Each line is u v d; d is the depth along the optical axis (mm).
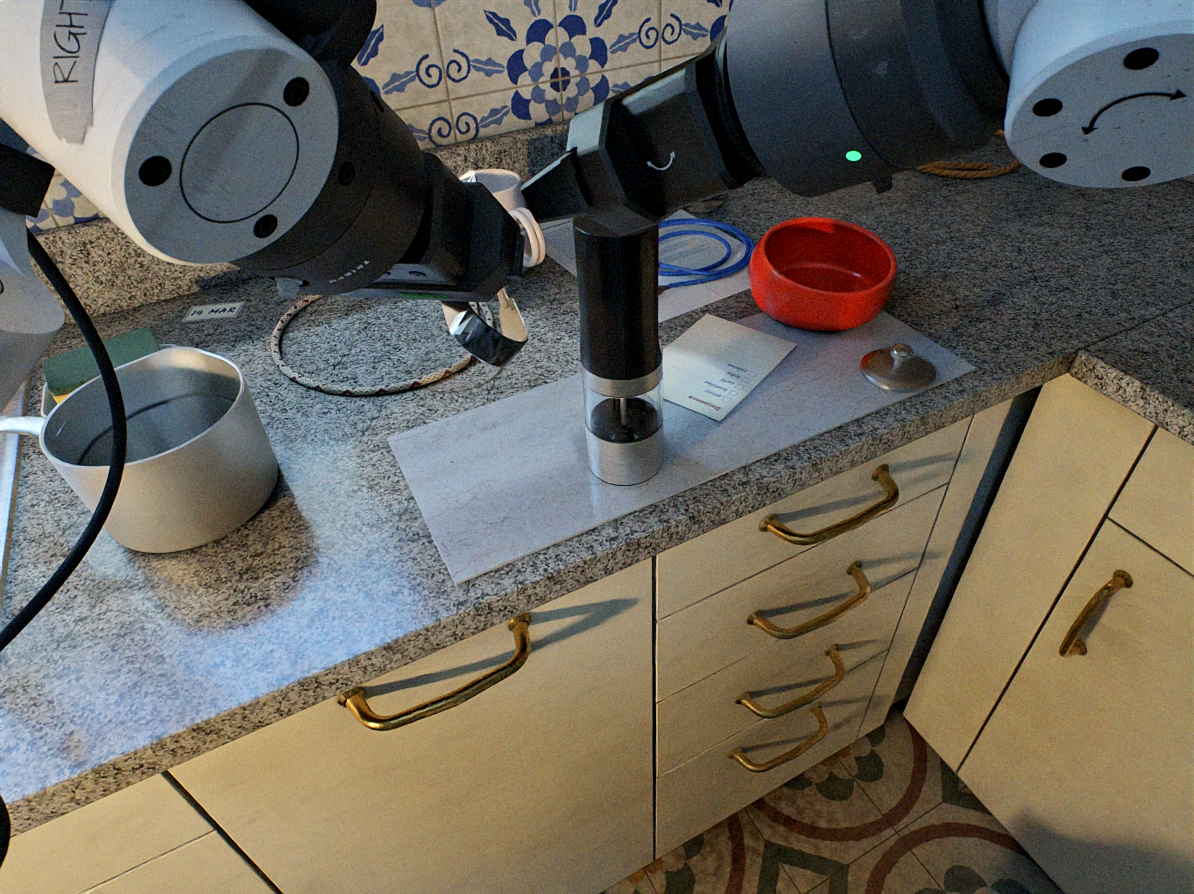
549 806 837
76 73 161
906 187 1021
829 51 243
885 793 1289
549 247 925
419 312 819
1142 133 202
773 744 1062
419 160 305
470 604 515
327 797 628
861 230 785
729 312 792
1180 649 767
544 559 543
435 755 668
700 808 1072
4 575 551
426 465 623
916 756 1336
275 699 473
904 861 1206
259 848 624
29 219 775
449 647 589
